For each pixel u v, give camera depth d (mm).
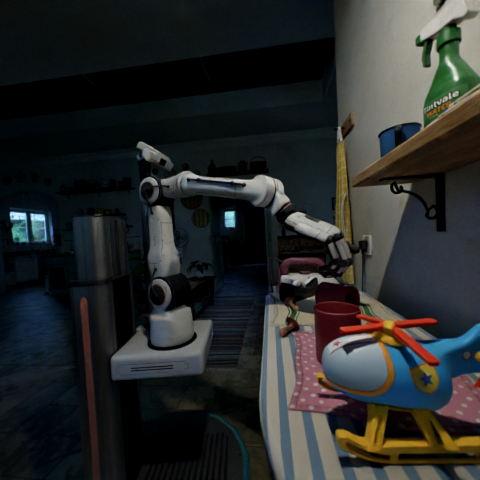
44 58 2484
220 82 3555
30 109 3989
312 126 4448
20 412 1567
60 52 2418
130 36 2273
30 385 1865
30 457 1229
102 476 730
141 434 918
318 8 2091
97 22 2110
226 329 2754
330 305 464
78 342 716
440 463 234
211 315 3270
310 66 3315
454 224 516
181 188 743
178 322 786
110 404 737
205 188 708
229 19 2151
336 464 239
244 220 8315
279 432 280
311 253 4362
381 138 558
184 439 988
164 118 3888
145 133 4362
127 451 805
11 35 2193
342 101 1209
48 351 2444
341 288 647
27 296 5182
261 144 4840
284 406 322
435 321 275
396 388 241
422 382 240
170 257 798
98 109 4018
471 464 231
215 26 2215
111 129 4135
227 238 7843
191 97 3822
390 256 800
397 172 506
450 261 533
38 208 7744
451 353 258
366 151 950
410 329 539
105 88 3550
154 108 3902
